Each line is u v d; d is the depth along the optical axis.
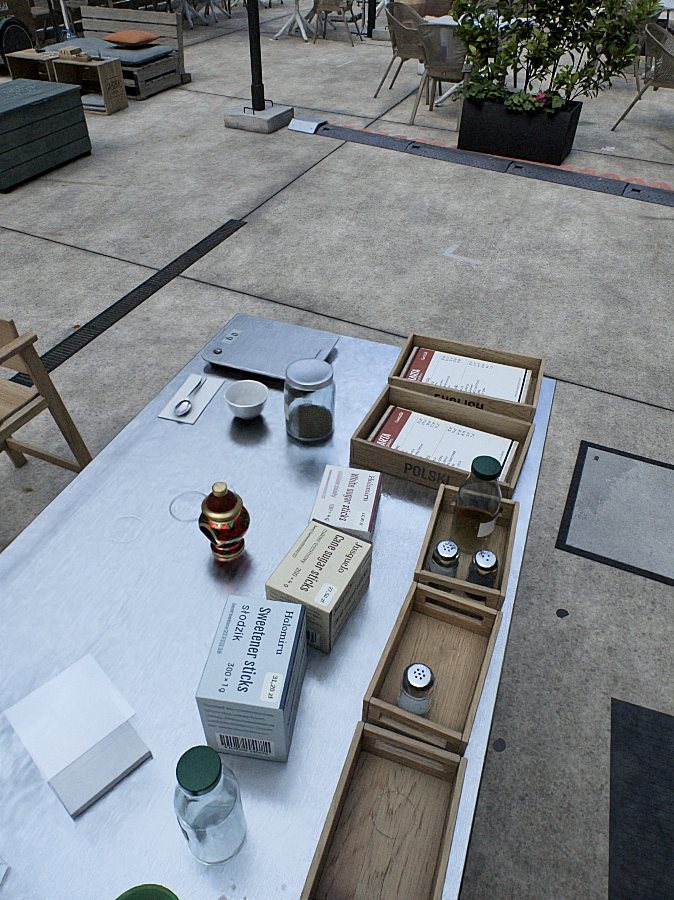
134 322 3.226
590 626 1.932
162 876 0.657
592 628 1.927
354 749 0.697
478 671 0.827
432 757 0.702
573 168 5.159
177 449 1.155
